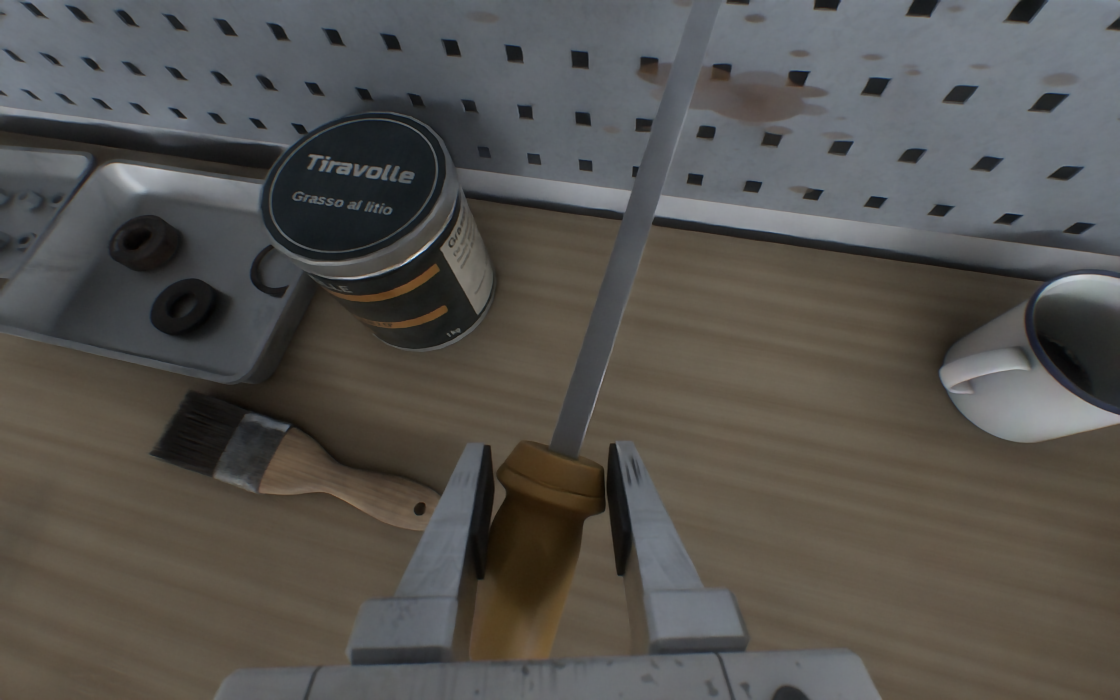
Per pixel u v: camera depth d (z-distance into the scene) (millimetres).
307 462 322
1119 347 283
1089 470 297
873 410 322
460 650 98
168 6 283
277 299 392
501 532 133
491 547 133
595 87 265
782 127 261
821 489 304
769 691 74
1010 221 289
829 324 348
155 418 359
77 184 422
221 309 392
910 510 296
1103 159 235
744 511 303
